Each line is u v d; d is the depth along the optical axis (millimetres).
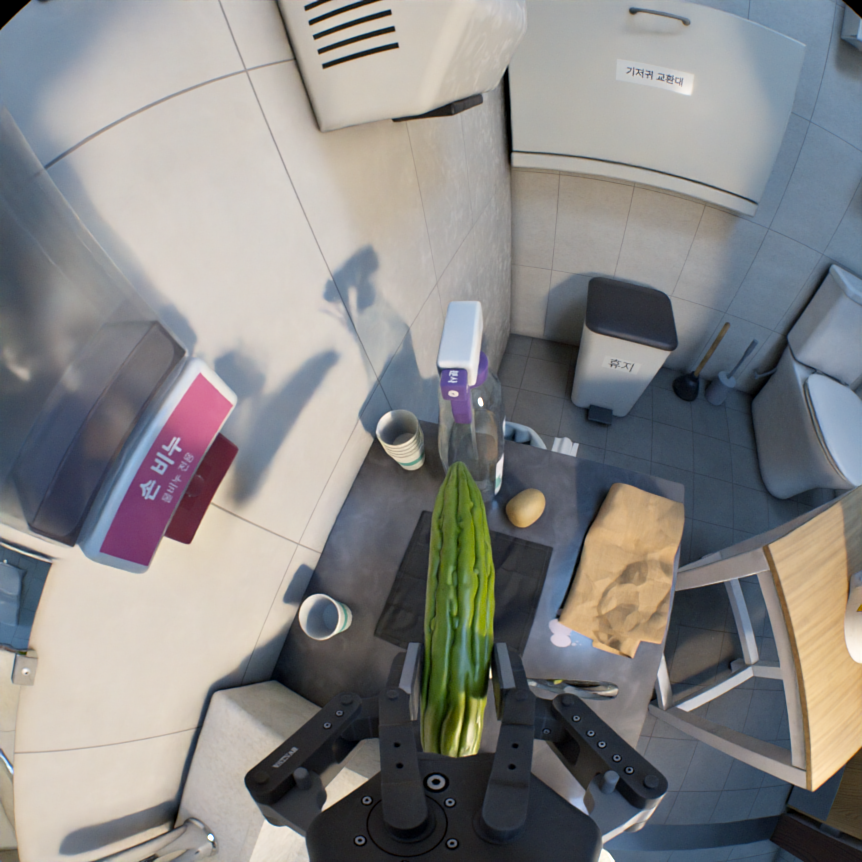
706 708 686
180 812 161
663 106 452
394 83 160
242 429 257
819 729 176
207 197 156
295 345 293
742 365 1108
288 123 181
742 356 1073
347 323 361
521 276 1257
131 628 166
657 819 519
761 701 626
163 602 196
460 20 109
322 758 82
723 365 1166
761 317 883
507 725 90
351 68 150
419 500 440
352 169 274
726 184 540
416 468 461
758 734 566
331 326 336
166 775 170
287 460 323
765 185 470
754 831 340
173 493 117
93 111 60
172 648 203
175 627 207
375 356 441
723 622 814
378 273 389
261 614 320
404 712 103
